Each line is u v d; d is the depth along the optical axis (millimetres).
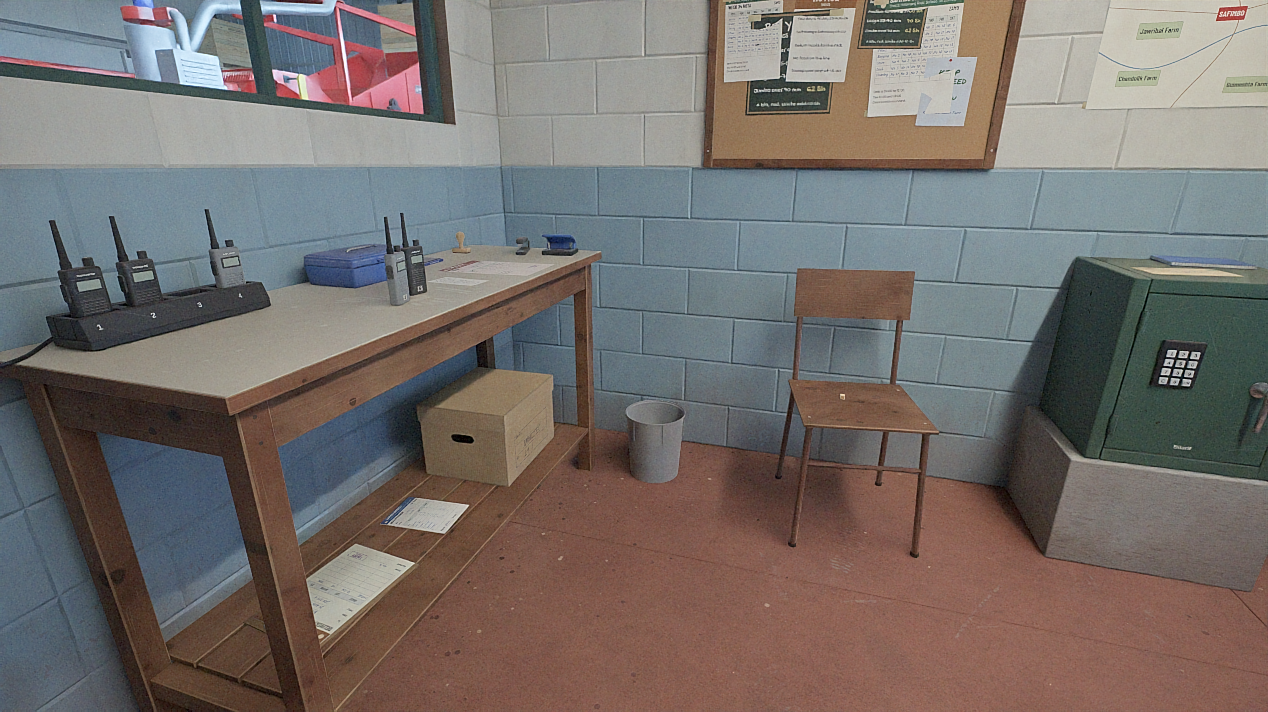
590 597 1689
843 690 1394
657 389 2601
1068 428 1881
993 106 1899
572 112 2337
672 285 2432
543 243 2552
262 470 906
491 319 1527
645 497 2196
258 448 895
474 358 2458
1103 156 1862
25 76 1044
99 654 1204
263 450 904
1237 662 1477
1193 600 1687
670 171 2291
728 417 2541
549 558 1855
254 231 1441
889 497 2203
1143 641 1541
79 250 1105
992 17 1829
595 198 2417
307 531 1693
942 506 2146
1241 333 1552
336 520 1711
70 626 1153
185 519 1347
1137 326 1613
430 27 2068
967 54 1878
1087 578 1775
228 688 1184
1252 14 1659
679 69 2166
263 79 1486
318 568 1507
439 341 1320
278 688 1163
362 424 1869
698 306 2425
